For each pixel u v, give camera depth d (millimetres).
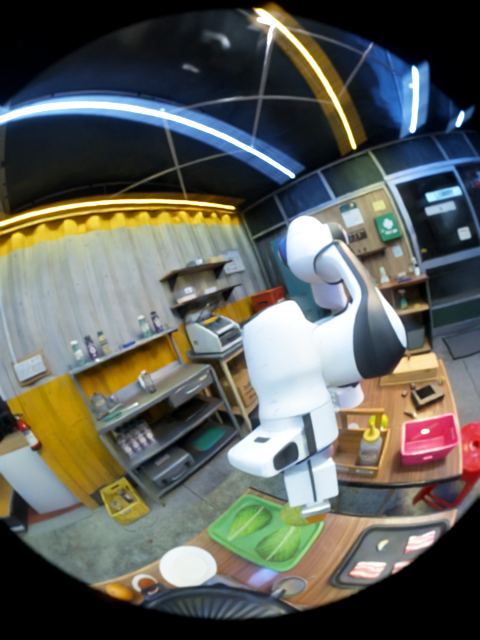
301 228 389
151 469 1120
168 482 1052
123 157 1129
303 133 1349
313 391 181
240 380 1849
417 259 1523
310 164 1974
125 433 1050
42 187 832
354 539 138
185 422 1385
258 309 2567
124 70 294
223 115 1106
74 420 1060
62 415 988
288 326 204
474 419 377
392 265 1806
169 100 764
